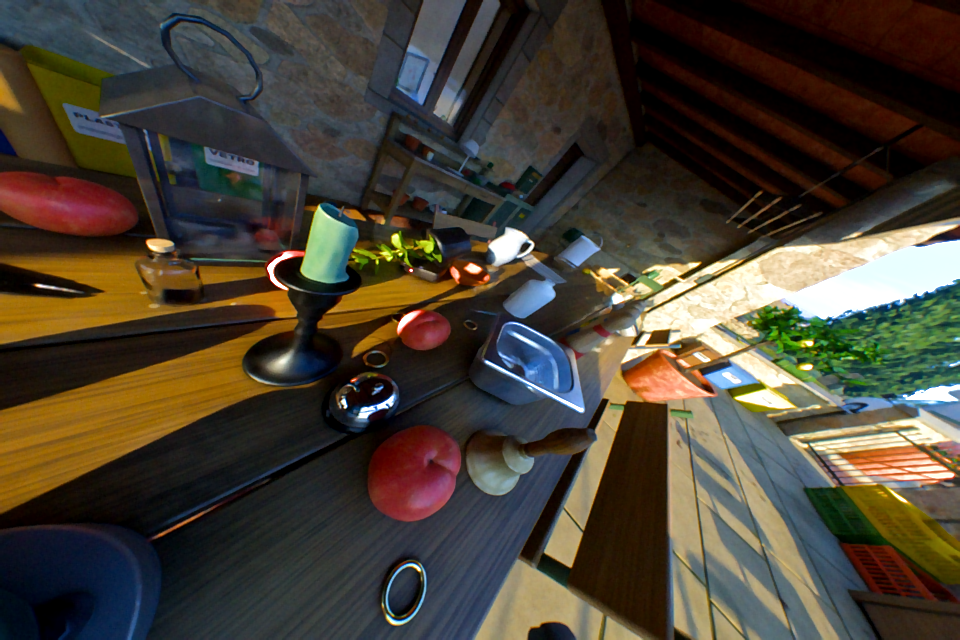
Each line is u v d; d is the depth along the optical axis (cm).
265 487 18.5
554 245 531.3
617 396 187.5
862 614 126.1
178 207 37.7
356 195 236.3
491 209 286.8
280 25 129.1
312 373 26.4
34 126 87.2
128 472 16.1
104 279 24.7
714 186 353.5
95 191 25.4
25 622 8.3
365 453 23.4
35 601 10.2
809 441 296.7
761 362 340.6
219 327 26.3
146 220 32.9
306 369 26.0
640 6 204.2
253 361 24.6
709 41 183.8
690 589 94.0
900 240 118.9
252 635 13.7
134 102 18.6
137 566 11.8
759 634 92.6
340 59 151.0
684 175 380.1
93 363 19.5
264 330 28.4
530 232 500.2
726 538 123.6
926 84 116.9
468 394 35.2
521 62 205.0
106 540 11.9
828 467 258.7
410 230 78.1
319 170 200.3
